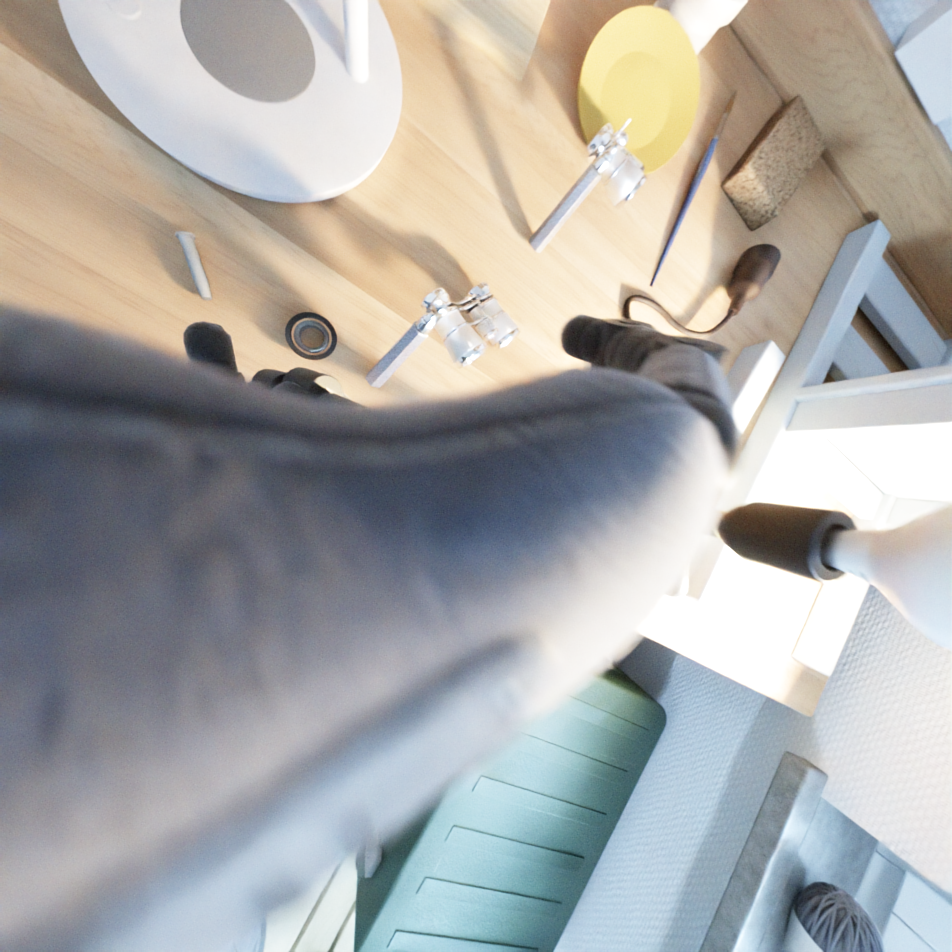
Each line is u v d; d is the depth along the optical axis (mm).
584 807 570
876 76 329
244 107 217
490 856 524
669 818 576
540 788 542
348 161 238
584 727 560
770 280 387
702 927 483
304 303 250
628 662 781
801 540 120
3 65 196
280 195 227
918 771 401
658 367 68
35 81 200
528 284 300
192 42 207
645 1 316
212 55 210
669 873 541
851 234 412
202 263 230
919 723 417
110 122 211
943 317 482
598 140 247
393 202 263
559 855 560
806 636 439
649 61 296
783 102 374
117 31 197
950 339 466
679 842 550
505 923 540
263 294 242
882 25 312
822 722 484
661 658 722
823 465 403
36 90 201
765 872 429
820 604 443
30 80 200
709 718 599
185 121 209
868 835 492
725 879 488
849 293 384
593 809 578
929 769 396
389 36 240
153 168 219
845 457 449
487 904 526
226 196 231
